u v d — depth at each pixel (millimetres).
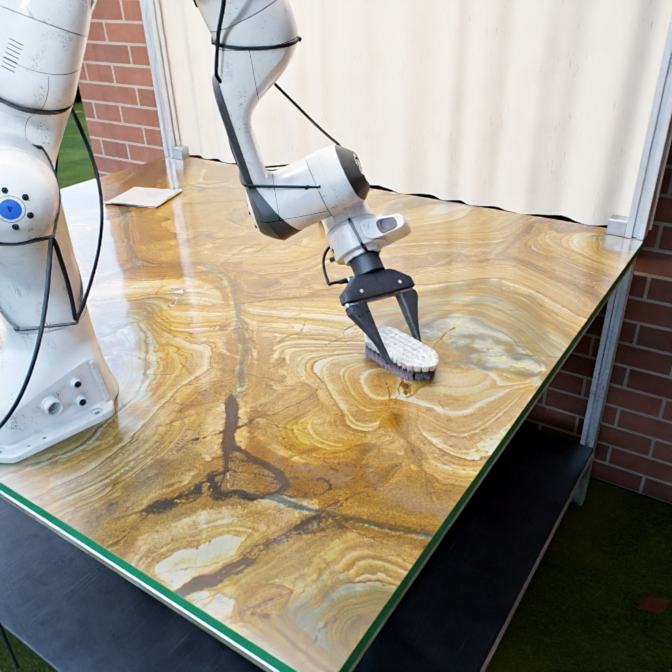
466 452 862
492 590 1371
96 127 2494
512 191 1626
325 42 1755
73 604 1375
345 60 1742
